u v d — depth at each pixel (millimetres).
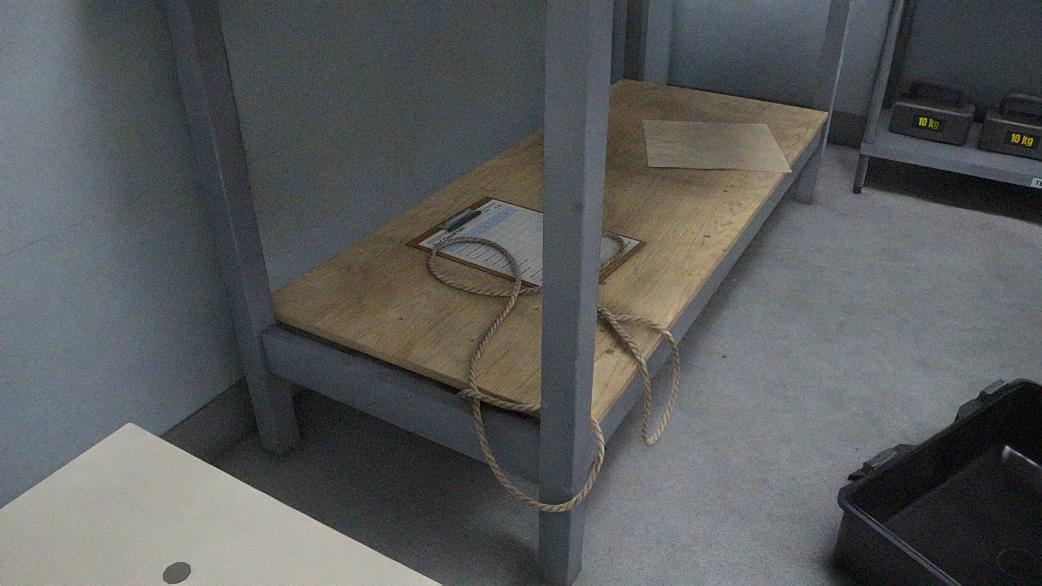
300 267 1283
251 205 1033
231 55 1049
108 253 967
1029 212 1973
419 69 1415
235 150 984
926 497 1137
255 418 1277
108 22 885
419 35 1388
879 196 2051
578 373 825
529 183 1509
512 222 1357
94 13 867
